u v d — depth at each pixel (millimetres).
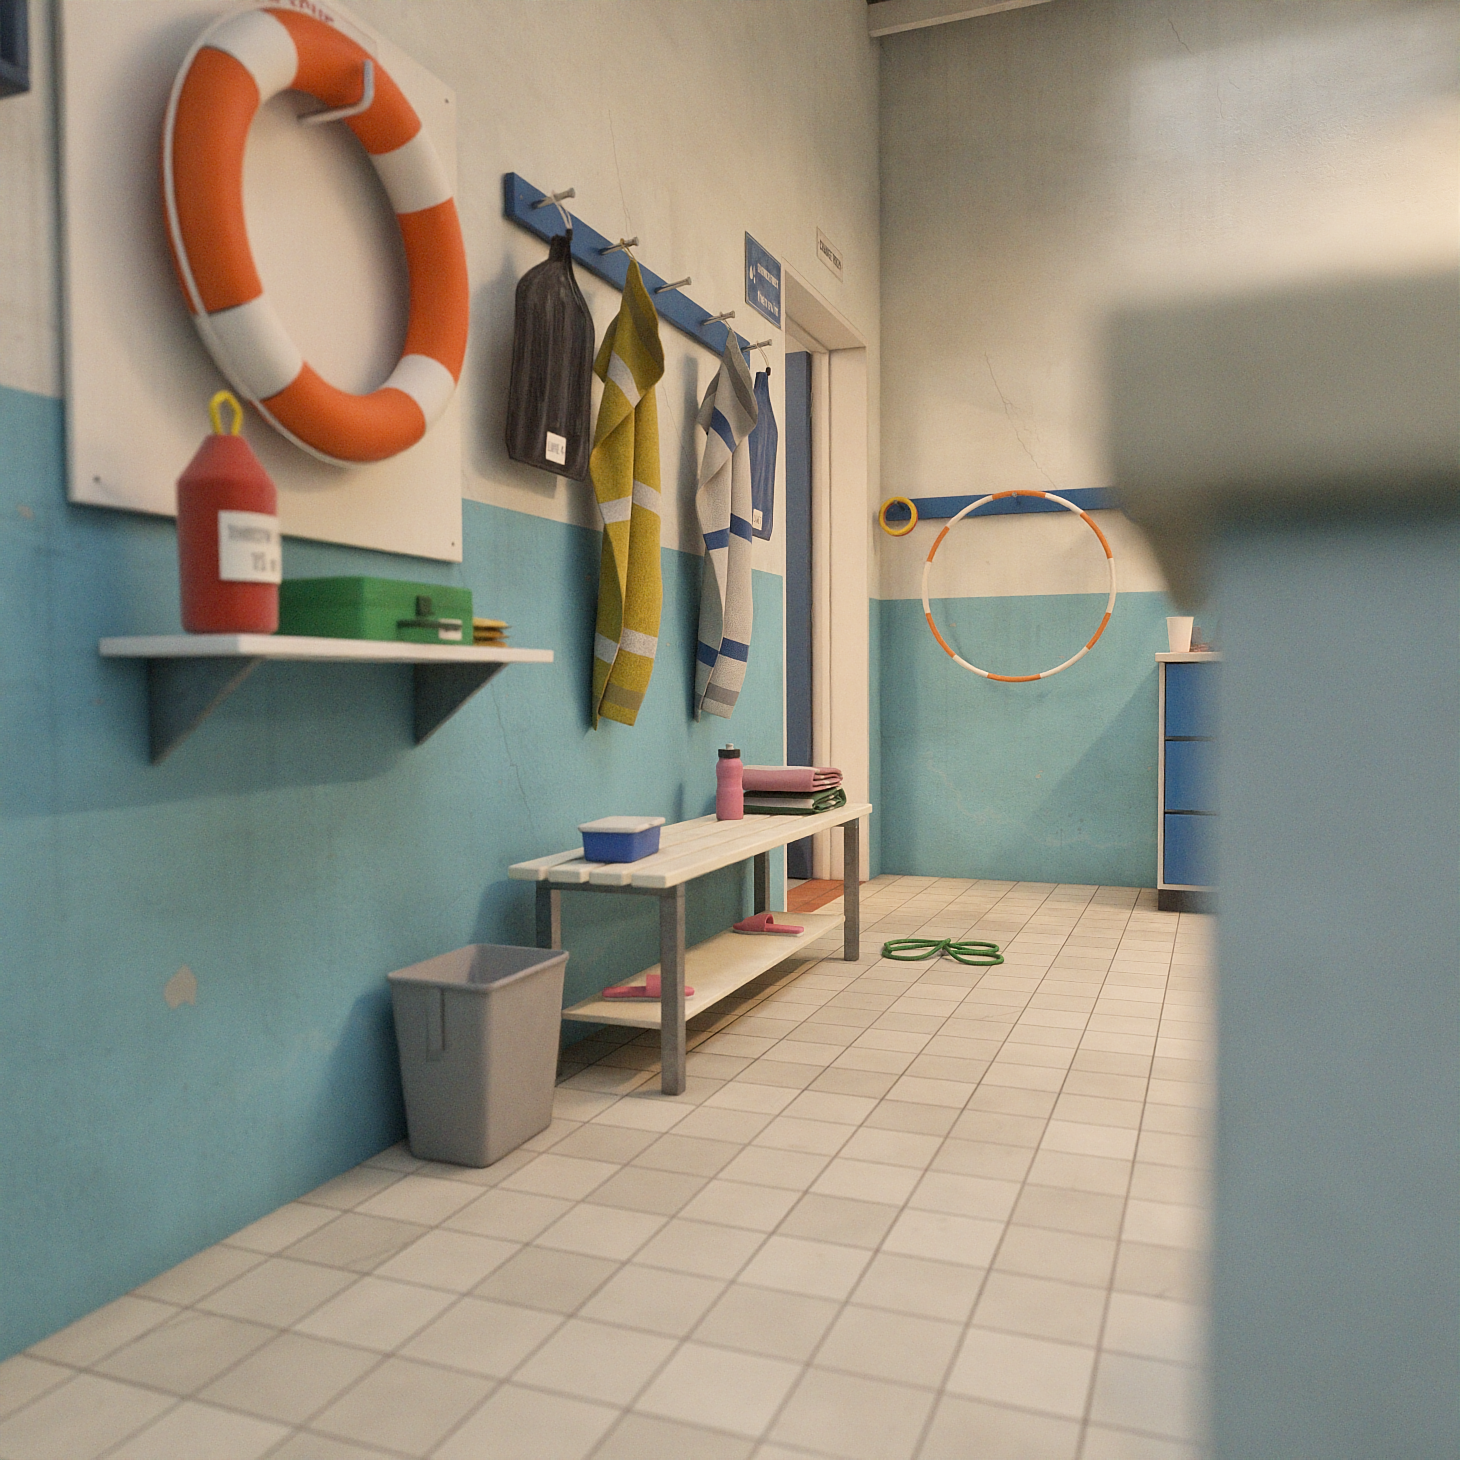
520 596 2421
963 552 4828
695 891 3241
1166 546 387
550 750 2535
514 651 1982
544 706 2511
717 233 3339
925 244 4836
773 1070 2454
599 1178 1919
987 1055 2546
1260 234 4400
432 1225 1755
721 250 3367
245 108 1563
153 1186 1600
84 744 1496
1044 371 4690
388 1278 1598
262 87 1592
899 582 4926
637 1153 2021
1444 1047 282
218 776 1697
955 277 4799
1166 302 274
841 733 4829
